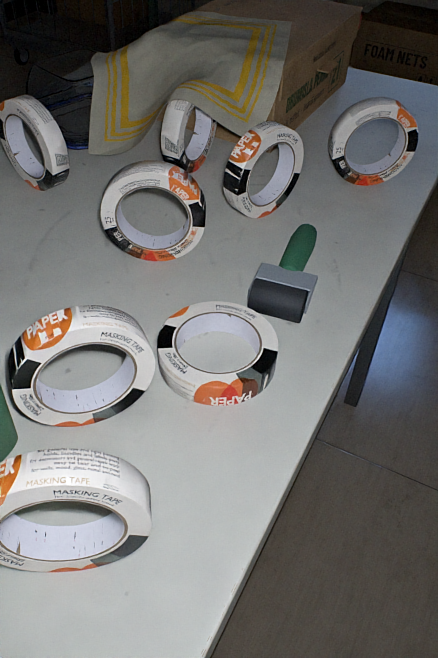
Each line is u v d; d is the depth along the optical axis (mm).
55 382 528
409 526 1326
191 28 856
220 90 747
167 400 517
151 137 874
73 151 835
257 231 709
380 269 663
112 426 495
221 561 415
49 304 602
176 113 722
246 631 1154
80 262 654
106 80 815
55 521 432
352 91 1023
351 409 1560
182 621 386
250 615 1176
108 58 841
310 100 921
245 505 447
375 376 1648
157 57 828
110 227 629
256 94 760
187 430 495
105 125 818
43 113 686
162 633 380
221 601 395
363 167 794
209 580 405
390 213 747
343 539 1298
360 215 742
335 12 938
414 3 2837
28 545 389
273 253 678
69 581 402
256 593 1207
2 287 619
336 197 771
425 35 2389
